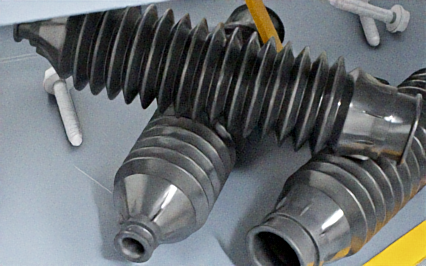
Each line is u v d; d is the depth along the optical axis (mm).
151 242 437
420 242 476
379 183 452
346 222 435
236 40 428
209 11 603
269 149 520
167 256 464
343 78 425
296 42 587
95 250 464
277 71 422
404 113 423
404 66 578
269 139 525
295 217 430
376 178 451
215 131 467
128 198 441
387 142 427
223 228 479
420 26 608
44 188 490
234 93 423
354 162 447
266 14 516
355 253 455
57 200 485
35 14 175
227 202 491
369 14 588
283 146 522
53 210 480
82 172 499
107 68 433
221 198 493
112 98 451
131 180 441
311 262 432
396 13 593
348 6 582
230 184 500
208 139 461
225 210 487
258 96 424
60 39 433
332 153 437
